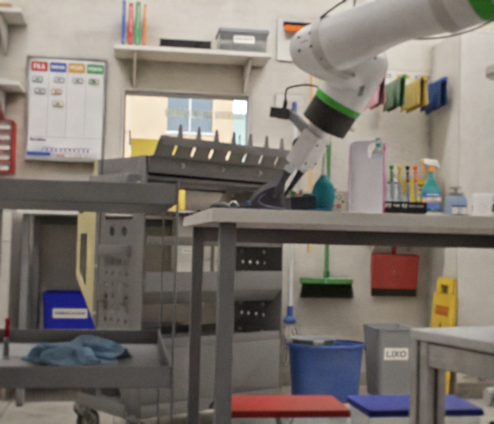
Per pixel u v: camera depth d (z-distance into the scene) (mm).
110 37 4233
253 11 4347
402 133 4439
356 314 4364
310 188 4278
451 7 1377
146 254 4217
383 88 4116
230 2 4331
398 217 1563
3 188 1519
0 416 3412
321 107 1691
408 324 4403
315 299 4335
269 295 3286
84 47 4212
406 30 1456
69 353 1817
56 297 3882
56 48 4191
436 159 4359
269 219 1527
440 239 2305
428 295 4412
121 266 2984
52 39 4190
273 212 1529
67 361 1785
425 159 4194
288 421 3324
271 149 3175
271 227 2039
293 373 3888
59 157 4086
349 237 2268
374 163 1679
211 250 3643
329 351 3821
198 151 2985
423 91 4156
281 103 4337
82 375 1526
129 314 2930
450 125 4183
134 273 2913
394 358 3950
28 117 4146
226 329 1548
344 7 4420
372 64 1645
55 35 4193
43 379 1516
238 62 4251
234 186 3237
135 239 2918
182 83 4277
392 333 3946
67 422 3325
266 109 4336
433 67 4445
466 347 1213
